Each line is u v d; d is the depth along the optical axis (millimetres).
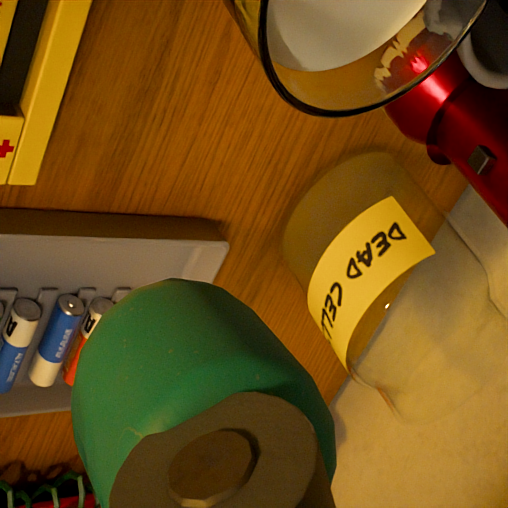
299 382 79
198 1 439
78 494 623
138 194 497
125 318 86
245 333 82
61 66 385
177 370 77
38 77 384
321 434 81
